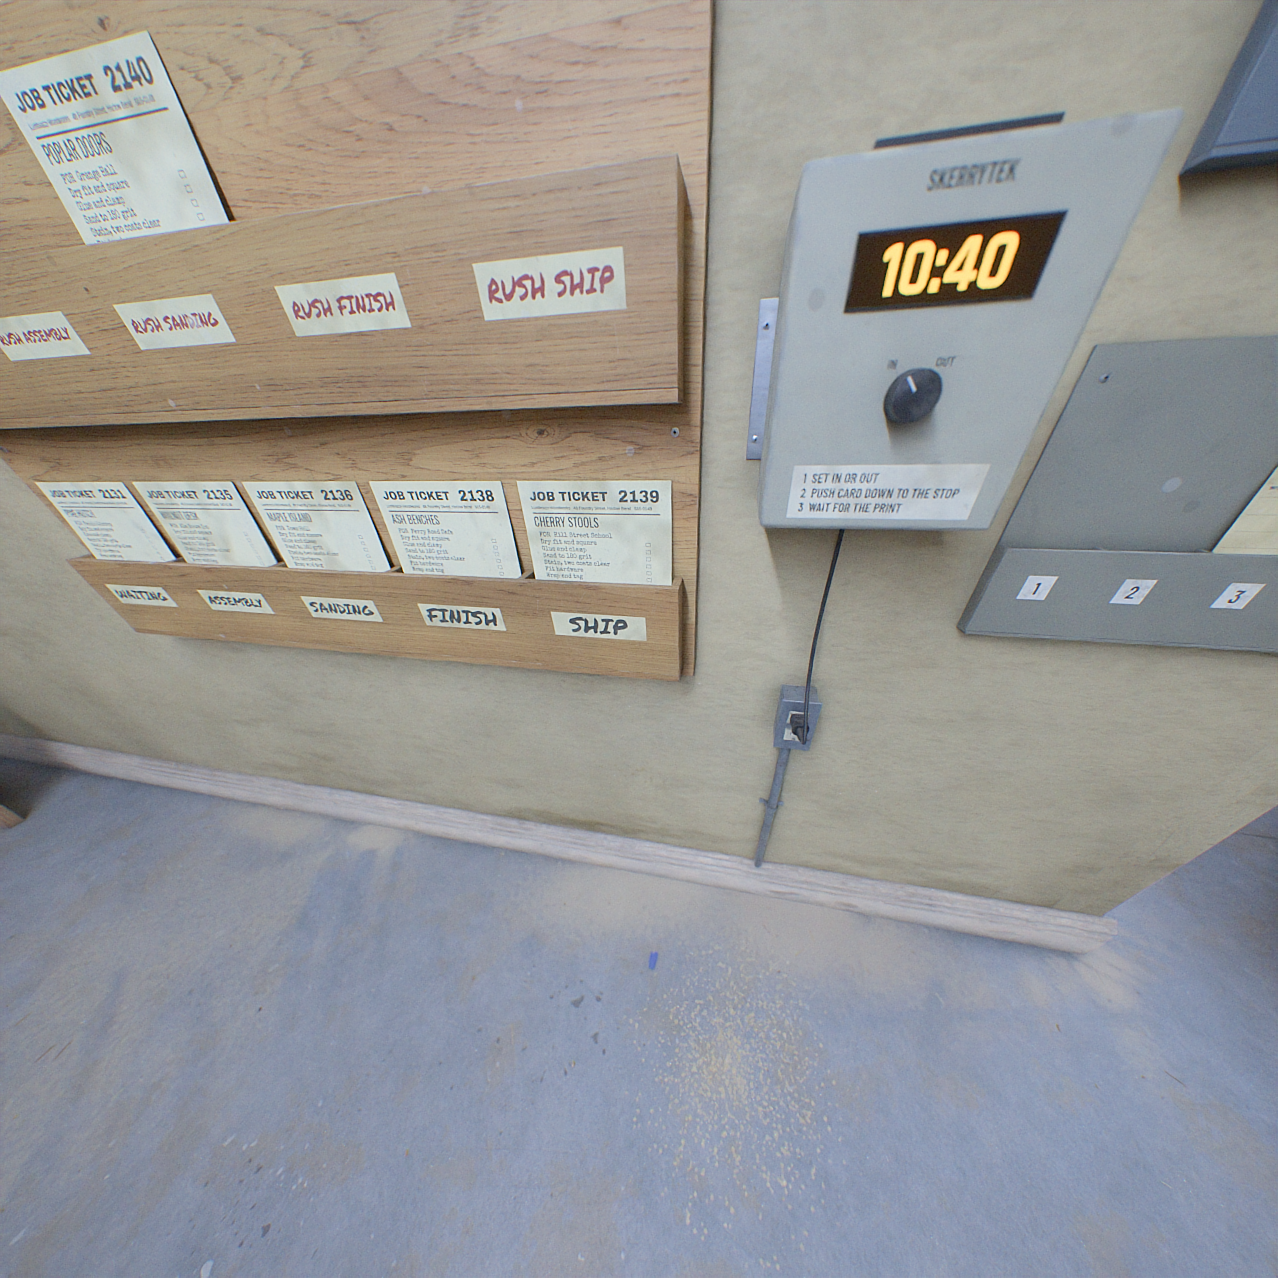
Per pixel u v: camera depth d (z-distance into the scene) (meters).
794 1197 0.621
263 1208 0.627
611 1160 0.657
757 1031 0.787
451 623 0.614
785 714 0.603
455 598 0.583
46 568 0.813
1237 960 0.861
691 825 0.919
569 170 0.307
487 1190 0.636
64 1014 0.844
